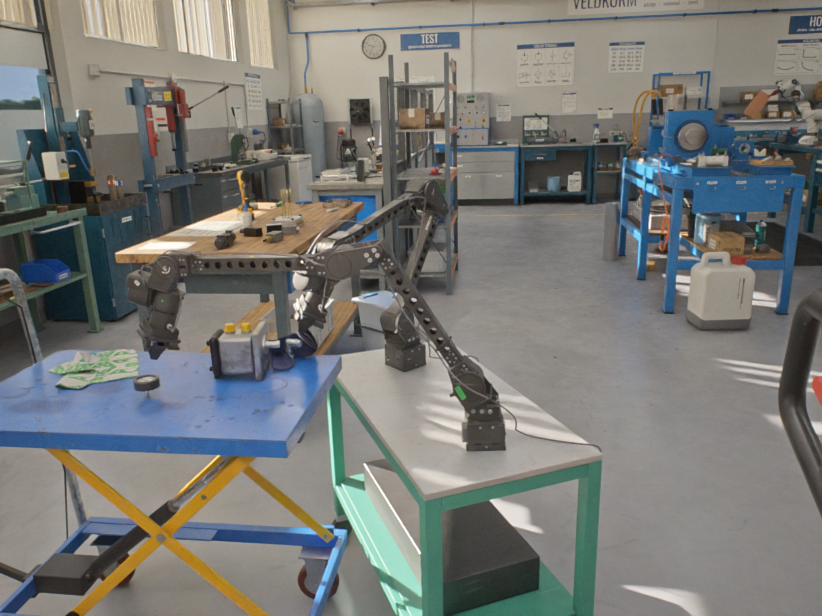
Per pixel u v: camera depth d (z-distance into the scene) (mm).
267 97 9606
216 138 7896
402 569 1802
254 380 1687
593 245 7052
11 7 4652
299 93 10699
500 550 1707
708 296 4226
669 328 4365
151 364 1819
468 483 1401
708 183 4400
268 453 1382
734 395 3337
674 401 3290
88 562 1861
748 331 4262
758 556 2150
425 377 1968
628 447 2860
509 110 10352
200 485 1711
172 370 1771
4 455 2955
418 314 1498
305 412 1506
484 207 10046
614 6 9749
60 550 1942
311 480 2677
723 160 4449
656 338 4185
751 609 1926
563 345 4112
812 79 9694
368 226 1837
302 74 10611
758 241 4793
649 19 9754
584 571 1577
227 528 2022
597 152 9810
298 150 9906
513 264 6298
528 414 1709
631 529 2306
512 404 1770
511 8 9953
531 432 1614
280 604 2002
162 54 6622
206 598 2037
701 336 4197
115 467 2824
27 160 4296
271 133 9653
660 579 2059
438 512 1389
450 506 1398
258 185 9279
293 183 9025
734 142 4985
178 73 6953
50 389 1669
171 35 6799
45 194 4661
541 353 3989
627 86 10041
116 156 5844
